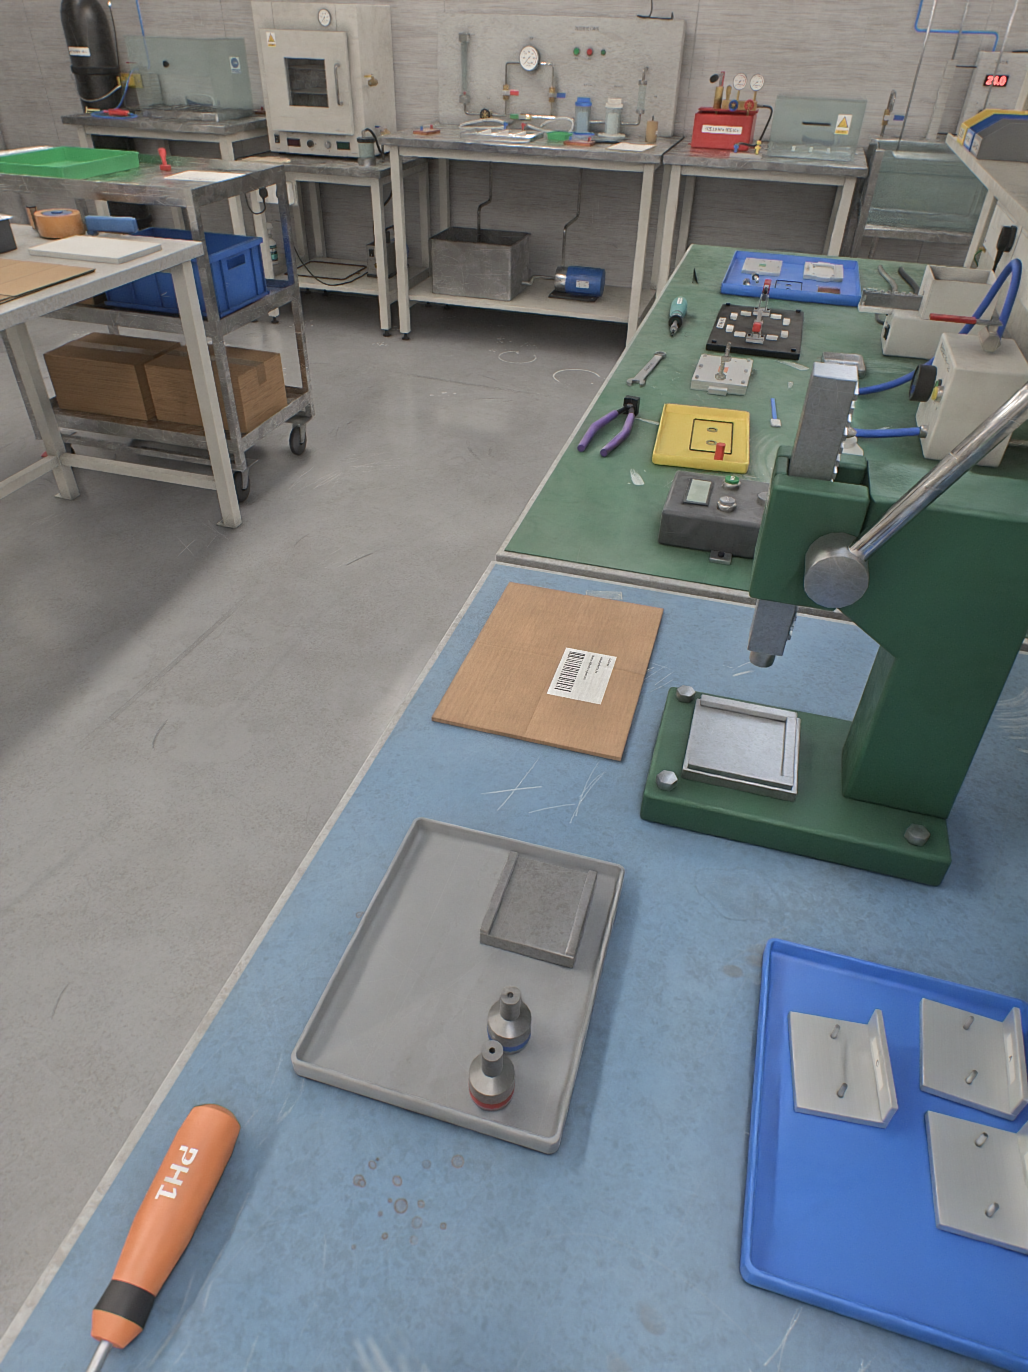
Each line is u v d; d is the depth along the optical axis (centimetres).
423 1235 43.4
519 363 397.0
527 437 328.5
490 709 75.3
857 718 64.7
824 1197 44.9
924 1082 49.2
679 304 172.3
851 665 82.5
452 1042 51.2
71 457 269.1
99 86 432.5
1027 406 42.2
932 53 353.3
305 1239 43.1
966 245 389.0
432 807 66.6
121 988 141.8
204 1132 44.2
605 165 351.9
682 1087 49.7
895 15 349.6
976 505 49.5
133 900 155.7
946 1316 40.9
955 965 56.5
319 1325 40.3
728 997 54.3
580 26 372.4
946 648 54.5
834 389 48.8
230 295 255.8
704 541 98.3
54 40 447.9
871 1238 43.5
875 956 56.9
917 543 51.0
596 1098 49.1
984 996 53.4
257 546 257.9
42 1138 122.9
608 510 107.0
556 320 453.6
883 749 60.4
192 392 271.6
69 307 252.2
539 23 375.9
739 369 145.9
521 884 58.9
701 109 363.8
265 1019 52.4
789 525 52.2
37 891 156.7
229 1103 48.3
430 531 267.8
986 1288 41.9
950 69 346.4
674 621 87.8
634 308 381.4
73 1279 41.5
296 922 58.0
